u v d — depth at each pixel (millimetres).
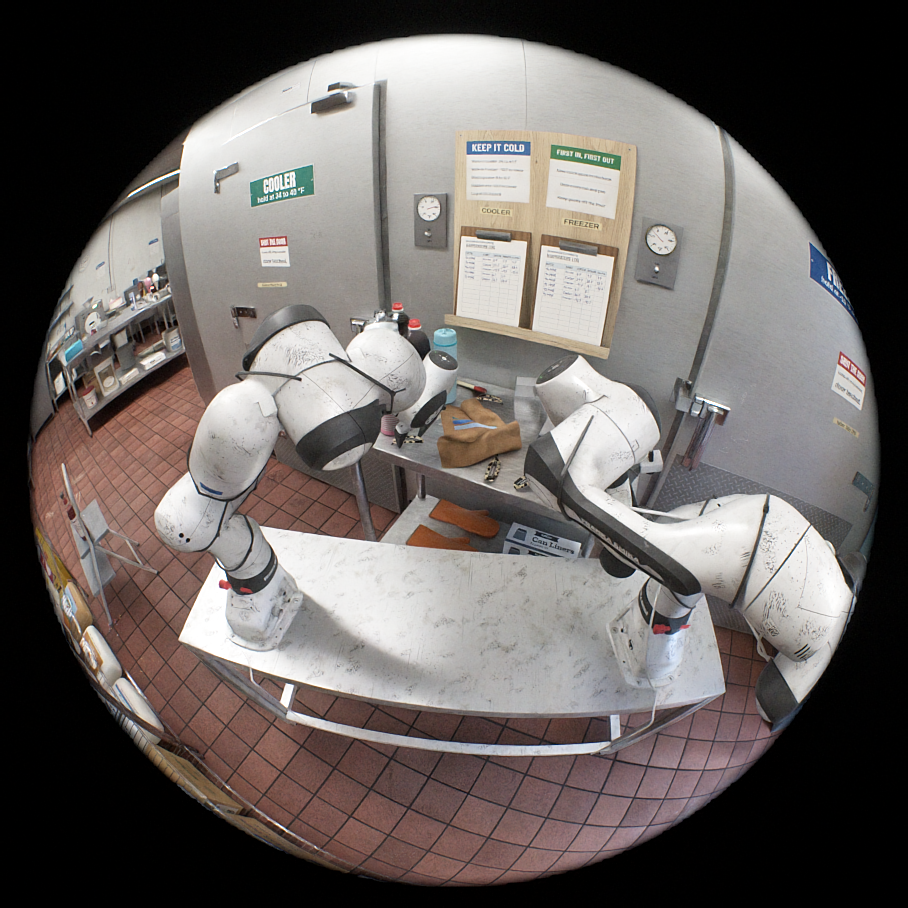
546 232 986
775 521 251
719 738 1041
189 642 685
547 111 743
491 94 760
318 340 424
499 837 870
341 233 1237
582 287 1017
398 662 711
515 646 741
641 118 630
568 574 878
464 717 1287
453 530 1718
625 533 346
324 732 1199
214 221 1501
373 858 754
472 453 1040
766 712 226
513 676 689
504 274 1100
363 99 852
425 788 1049
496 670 700
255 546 674
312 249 1331
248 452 414
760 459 1006
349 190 1113
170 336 3388
